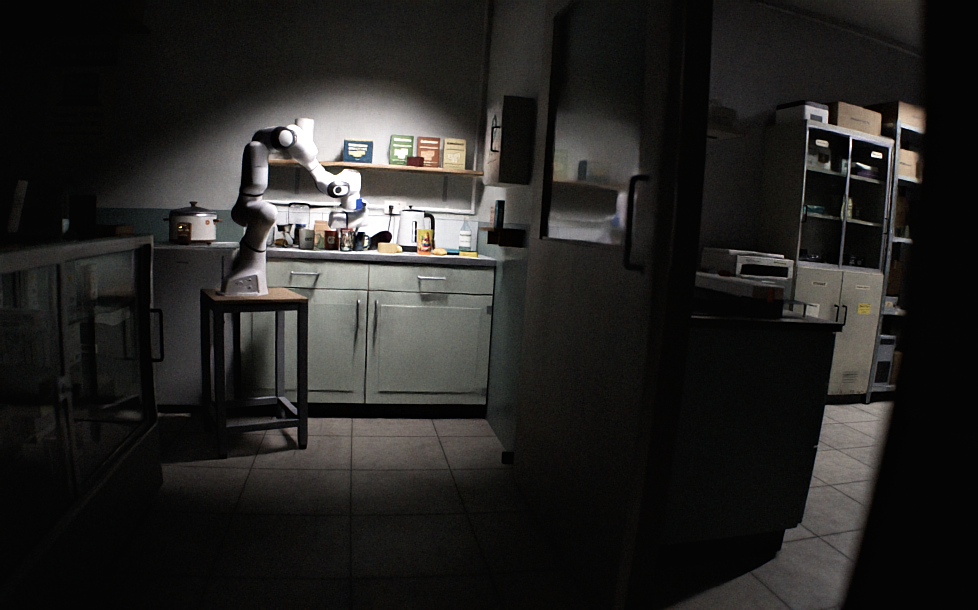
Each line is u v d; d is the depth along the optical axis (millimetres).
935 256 336
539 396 2136
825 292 3674
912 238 348
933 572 389
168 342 2797
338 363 2979
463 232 3372
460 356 3110
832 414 3648
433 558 1817
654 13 1316
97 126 2990
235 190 3240
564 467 1858
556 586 1706
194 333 2821
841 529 2086
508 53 2960
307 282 2884
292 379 2940
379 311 2986
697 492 1809
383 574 1701
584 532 1672
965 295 348
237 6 3058
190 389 2859
